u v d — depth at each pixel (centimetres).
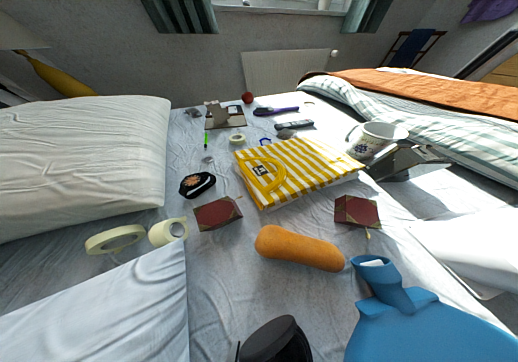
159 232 15.6
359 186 26.4
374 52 140.3
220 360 12.4
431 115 31.6
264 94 126.4
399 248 18.9
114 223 21.3
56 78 52.0
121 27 68.3
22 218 14.5
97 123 23.3
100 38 68.7
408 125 33.3
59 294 10.7
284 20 90.3
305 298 15.3
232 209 18.9
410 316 11.9
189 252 18.4
